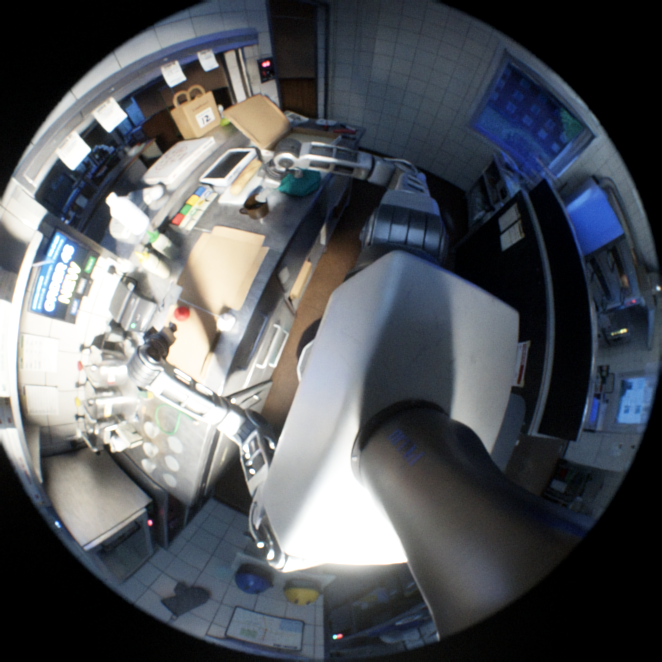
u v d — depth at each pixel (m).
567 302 0.375
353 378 0.122
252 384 0.941
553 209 0.413
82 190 1.684
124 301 0.494
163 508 0.434
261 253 0.656
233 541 0.741
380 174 0.377
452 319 0.126
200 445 0.529
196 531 0.666
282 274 0.970
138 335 0.573
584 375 0.223
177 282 0.635
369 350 0.123
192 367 0.581
